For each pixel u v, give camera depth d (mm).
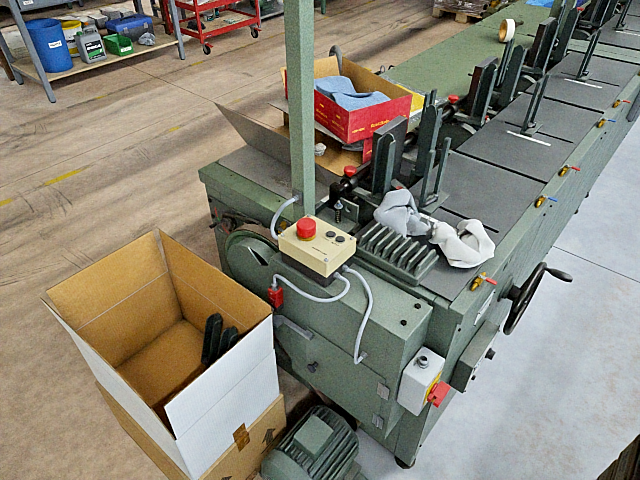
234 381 1234
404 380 1127
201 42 4697
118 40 4364
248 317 1348
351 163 1531
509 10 2947
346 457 1449
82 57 4074
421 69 2186
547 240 2016
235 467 1465
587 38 2532
